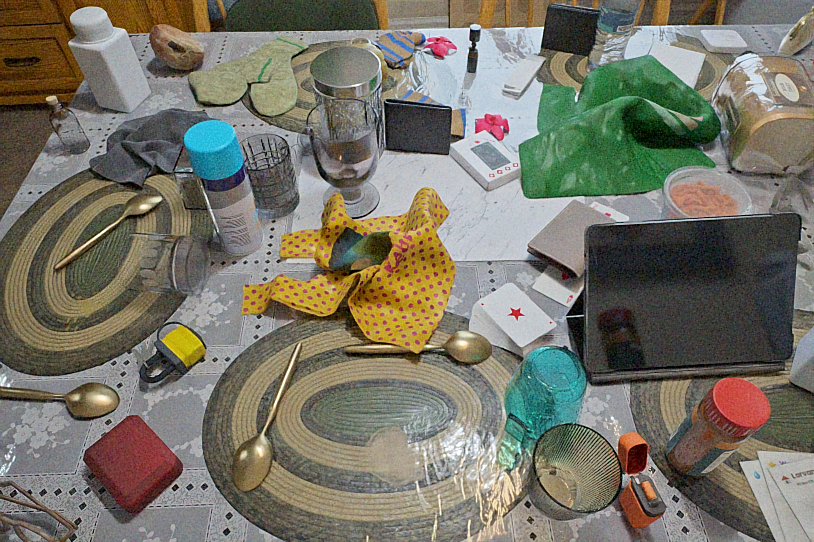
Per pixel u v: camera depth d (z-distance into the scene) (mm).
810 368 675
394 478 640
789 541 594
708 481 635
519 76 1112
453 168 961
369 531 606
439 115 926
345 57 874
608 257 678
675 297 690
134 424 653
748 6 2405
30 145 2199
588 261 679
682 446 615
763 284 690
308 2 1334
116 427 654
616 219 861
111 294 802
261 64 1122
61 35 2067
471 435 670
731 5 2515
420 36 1187
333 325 767
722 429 549
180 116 999
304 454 658
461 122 1015
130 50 1024
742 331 700
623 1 1057
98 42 971
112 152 938
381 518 614
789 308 696
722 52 1168
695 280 686
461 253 845
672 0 2605
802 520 605
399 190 929
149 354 733
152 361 719
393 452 658
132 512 620
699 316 695
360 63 864
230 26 1333
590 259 679
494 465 648
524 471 643
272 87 1058
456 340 730
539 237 824
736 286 689
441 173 954
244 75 1112
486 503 622
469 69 1130
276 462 652
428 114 928
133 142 963
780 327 700
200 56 1132
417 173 954
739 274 687
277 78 1110
